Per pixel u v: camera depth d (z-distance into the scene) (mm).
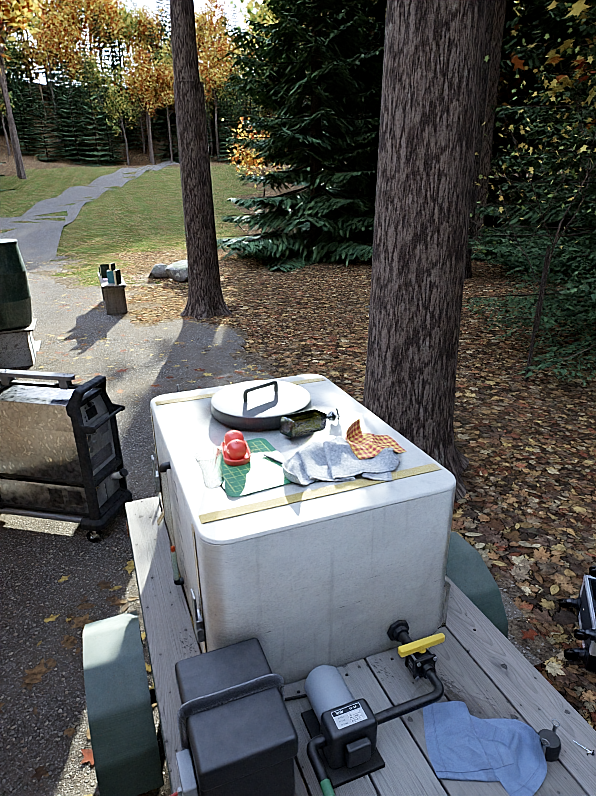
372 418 1886
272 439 1742
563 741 1342
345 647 1532
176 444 1718
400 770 1281
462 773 1264
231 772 1079
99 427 2882
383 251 2946
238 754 1085
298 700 1457
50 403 2704
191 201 7263
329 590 1428
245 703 1190
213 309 7811
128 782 1506
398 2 2519
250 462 1593
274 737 1117
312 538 1342
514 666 1550
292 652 1461
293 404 1863
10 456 2840
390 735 1362
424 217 2784
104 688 1536
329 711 1280
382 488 1457
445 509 1481
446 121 2619
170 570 1953
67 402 2713
